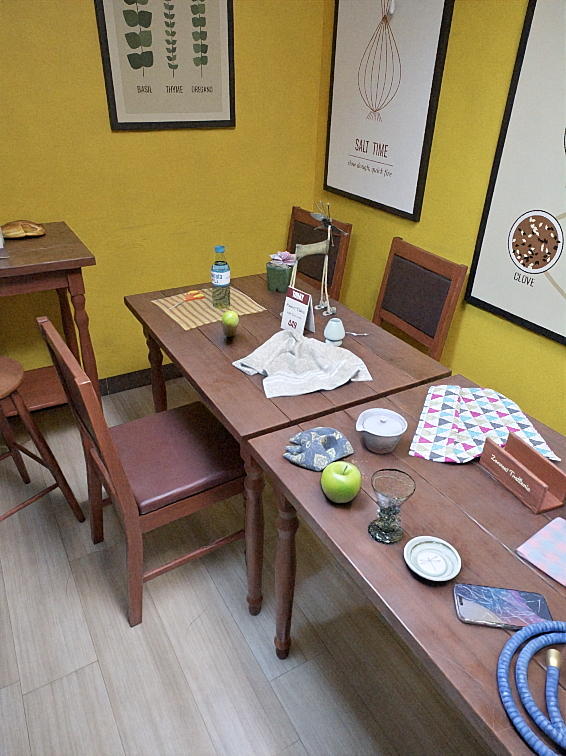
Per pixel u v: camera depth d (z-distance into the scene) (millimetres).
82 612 1744
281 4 2413
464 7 1890
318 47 2578
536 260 1843
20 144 2162
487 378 2172
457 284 2042
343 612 1765
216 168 2590
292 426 1328
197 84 2365
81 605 1765
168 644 1656
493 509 1101
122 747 1416
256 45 2435
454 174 2082
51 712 1486
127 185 2425
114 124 2271
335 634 1698
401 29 2121
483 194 1990
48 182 2267
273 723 1472
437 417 1358
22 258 1906
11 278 1899
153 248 2611
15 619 1720
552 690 775
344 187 2642
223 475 1634
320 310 1942
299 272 2816
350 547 1005
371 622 1737
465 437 1302
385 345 1717
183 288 2089
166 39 2232
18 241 2069
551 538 1029
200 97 2394
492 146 1914
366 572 958
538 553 1000
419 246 2327
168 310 1903
